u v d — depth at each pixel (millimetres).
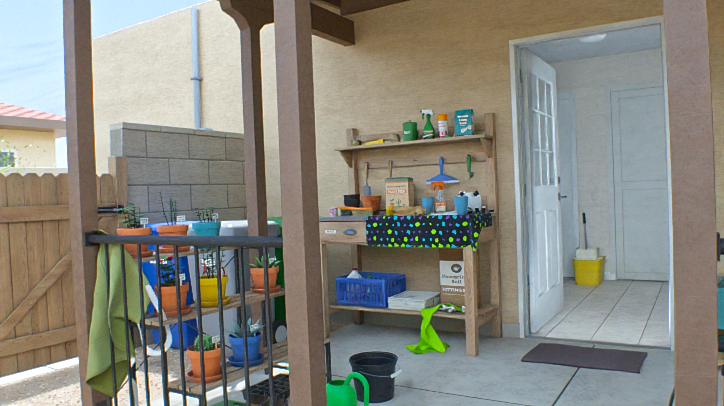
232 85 5205
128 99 6024
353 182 4466
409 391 2920
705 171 1226
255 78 3491
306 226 1838
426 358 3497
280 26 1843
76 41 2481
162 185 4247
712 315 1227
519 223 3849
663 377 2917
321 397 1883
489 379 3049
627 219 5950
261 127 3529
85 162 2512
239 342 2578
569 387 2858
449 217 3509
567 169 6302
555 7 3665
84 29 2515
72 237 2526
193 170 4507
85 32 2519
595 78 6076
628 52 5887
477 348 3509
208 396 2949
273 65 4939
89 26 2536
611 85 5992
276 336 3805
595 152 6108
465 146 4035
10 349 3209
